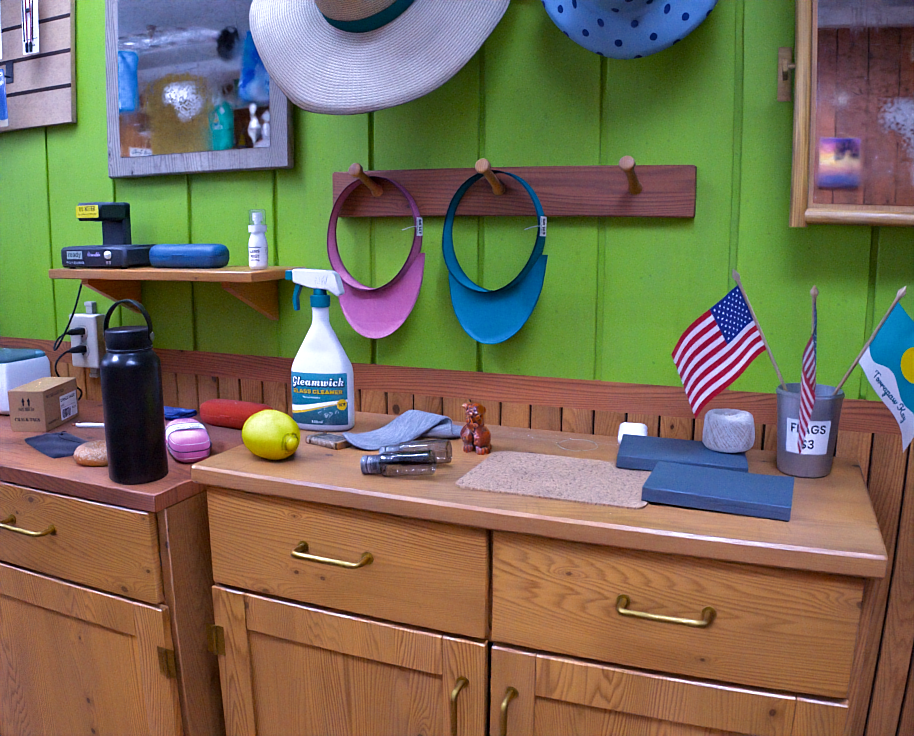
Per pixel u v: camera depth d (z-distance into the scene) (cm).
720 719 91.8
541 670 99.7
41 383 152.2
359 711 112.4
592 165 123.8
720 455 112.0
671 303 124.4
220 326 157.6
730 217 119.0
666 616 88.9
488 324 129.7
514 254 132.7
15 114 168.2
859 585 83.4
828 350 116.7
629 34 109.5
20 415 146.1
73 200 167.5
